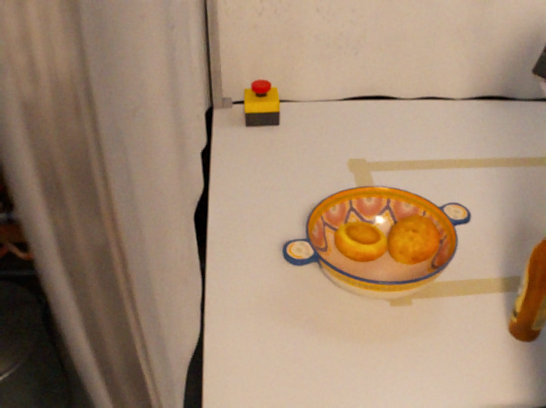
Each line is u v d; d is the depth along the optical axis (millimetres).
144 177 501
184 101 843
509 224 942
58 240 194
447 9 1170
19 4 144
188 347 721
